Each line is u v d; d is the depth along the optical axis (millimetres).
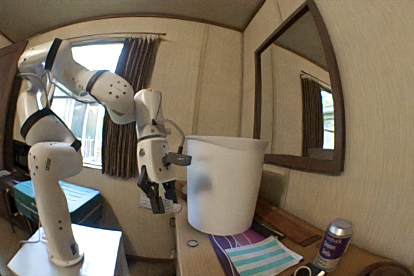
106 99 267
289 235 361
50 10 499
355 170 310
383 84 210
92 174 934
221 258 282
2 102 399
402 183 140
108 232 385
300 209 511
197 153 424
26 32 502
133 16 1025
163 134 357
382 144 225
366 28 211
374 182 235
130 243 969
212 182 396
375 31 181
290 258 255
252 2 887
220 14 1085
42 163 171
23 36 513
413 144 120
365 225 221
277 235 366
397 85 161
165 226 1053
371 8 151
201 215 408
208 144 403
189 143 462
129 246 963
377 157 238
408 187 116
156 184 310
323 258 193
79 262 192
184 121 1124
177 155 319
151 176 297
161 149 347
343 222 209
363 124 295
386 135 213
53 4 456
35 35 658
